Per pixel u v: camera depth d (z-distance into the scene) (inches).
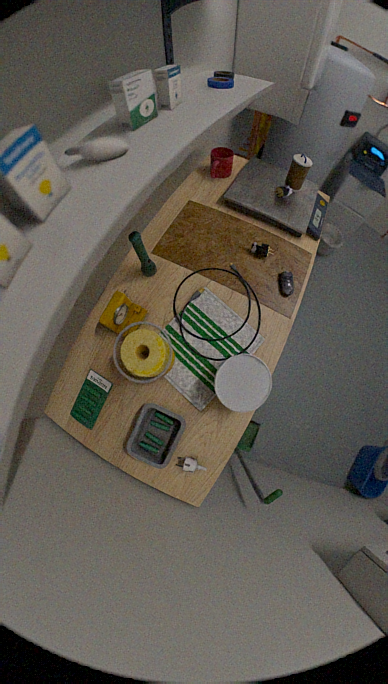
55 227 8.52
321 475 48.39
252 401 18.15
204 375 21.84
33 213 7.92
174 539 12.73
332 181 62.29
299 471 49.09
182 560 10.27
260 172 26.56
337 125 30.39
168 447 19.93
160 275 24.51
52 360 20.06
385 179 47.26
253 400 18.17
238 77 13.99
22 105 5.05
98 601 3.89
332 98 23.99
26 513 7.41
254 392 18.31
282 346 22.67
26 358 7.08
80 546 7.61
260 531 17.76
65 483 13.16
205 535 14.72
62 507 10.26
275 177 26.38
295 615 4.52
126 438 20.36
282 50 11.96
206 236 25.67
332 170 58.08
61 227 8.50
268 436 51.88
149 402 21.32
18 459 11.73
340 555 12.79
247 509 22.93
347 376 55.26
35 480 11.03
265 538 16.35
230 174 28.20
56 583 3.74
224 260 24.89
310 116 30.87
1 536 4.32
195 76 13.89
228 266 24.71
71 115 8.46
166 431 20.49
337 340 57.78
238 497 26.10
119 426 20.65
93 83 7.64
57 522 8.52
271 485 35.76
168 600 5.73
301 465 49.52
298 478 46.59
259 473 41.49
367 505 32.69
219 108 11.23
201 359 22.21
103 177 9.24
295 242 25.72
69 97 7.21
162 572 8.31
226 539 14.87
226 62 15.82
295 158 21.27
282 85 17.75
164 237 25.65
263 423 52.75
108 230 8.38
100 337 22.84
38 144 5.69
